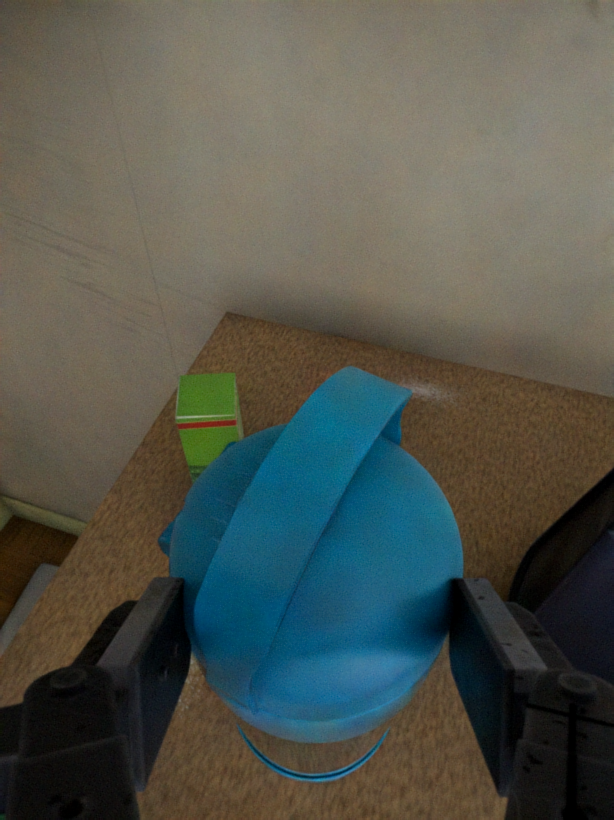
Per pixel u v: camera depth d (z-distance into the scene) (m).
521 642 0.100
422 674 0.134
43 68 0.503
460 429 0.500
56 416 0.942
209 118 0.486
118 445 0.943
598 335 0.512
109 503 0.459
